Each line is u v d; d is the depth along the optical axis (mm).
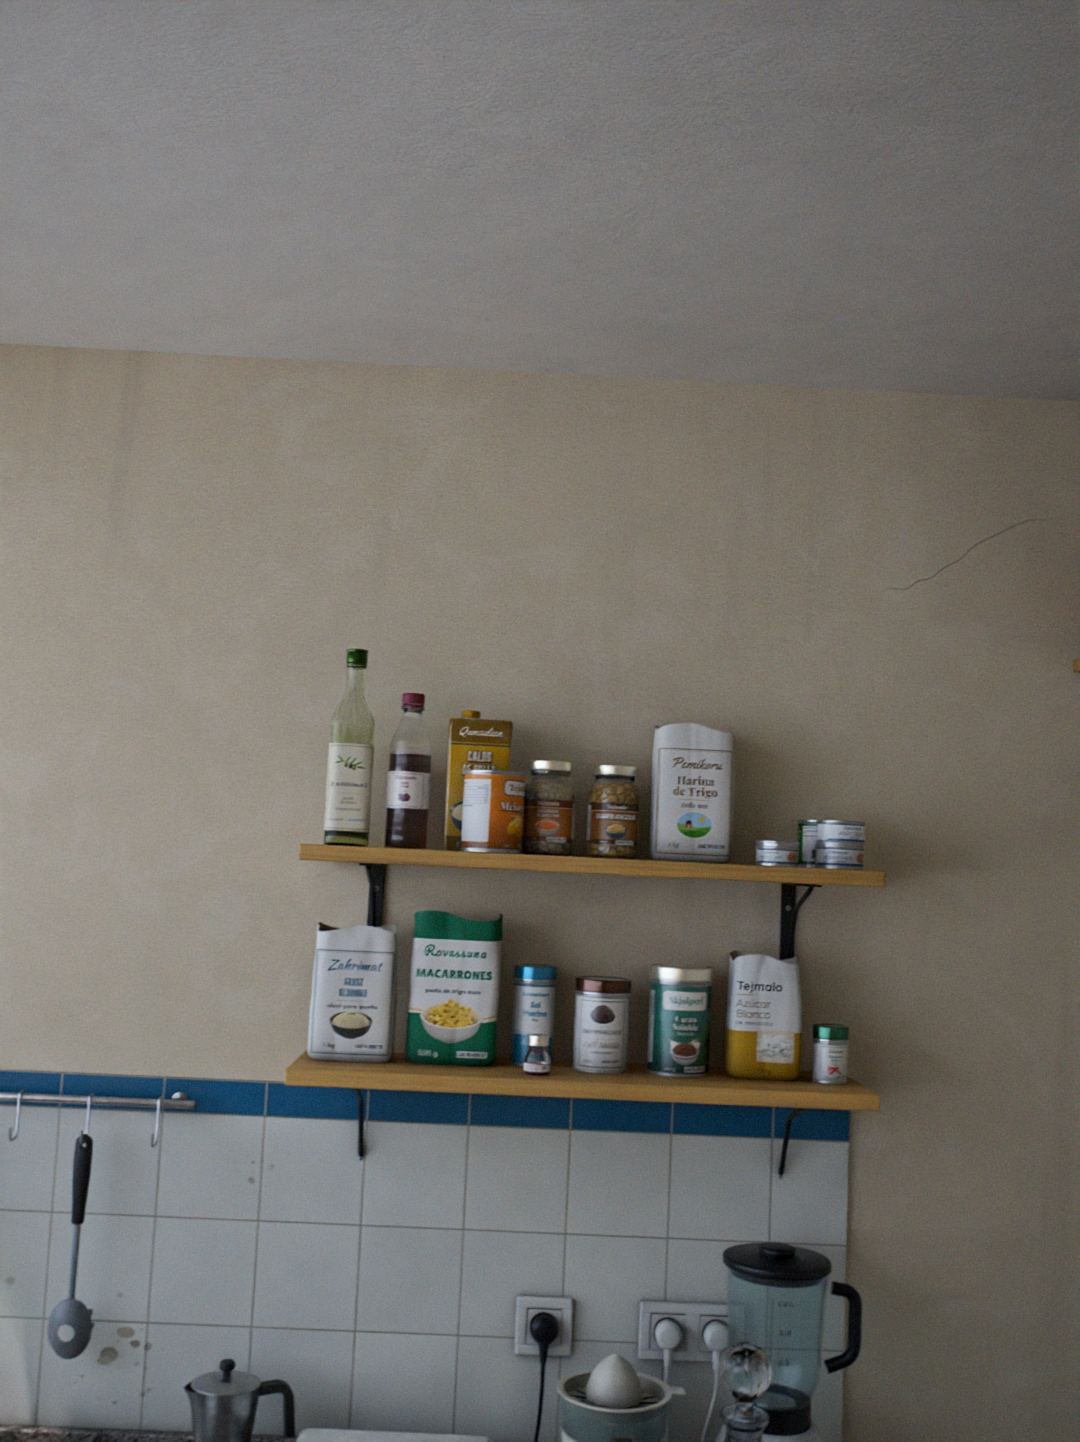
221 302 2016
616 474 2228
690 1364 2095
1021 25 1279
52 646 2182
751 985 2031
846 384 2229
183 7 1312
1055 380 2168
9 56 1408
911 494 2236
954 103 1412
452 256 1826
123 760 2168
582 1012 2034
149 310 2059
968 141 1483
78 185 1678
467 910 2158
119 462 2211
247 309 2037
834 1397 2096
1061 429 2252
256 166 1611
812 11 1273
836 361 2132
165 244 1831
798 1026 2029
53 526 2199
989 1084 2152
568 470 2227
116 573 2195
